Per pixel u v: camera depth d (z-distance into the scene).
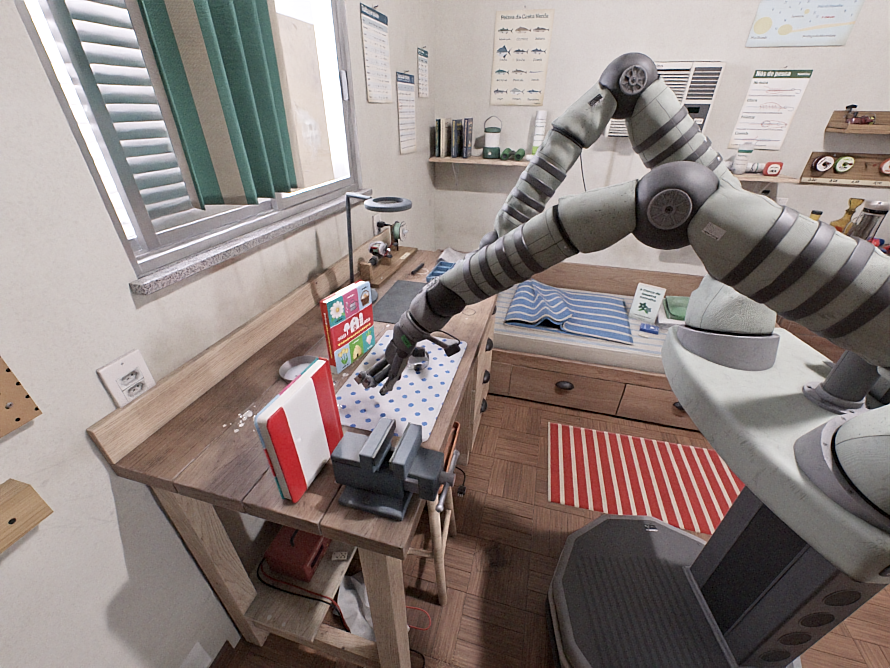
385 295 1.387
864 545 0.451
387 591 0.759
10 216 0.551
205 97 0.682
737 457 0.598
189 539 0.900
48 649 0.683
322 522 0.633
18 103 0.541
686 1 1.773
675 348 0.798
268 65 0.808
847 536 0.465
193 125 0.706
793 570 0.807
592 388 2.047
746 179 1.888
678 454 1.887
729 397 0.653
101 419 0.707
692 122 0.673
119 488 0.765
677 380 0.763
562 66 2.016
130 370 0.740
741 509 0.955
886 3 1.618
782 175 1.941
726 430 0.619
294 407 0.604
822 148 1.907
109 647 0.795
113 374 0.711
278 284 1.142
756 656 0.919
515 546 1.485
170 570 0.916
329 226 1.364
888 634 1.250
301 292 1.225
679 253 2.324
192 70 0.661
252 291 1.042
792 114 1.867
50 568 0.667
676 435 2.003
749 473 0.578
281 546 1.160
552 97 2.096
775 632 0.851
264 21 0.770
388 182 1.796
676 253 2.328
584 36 1.931
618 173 2.196
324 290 1.356
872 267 0.364
